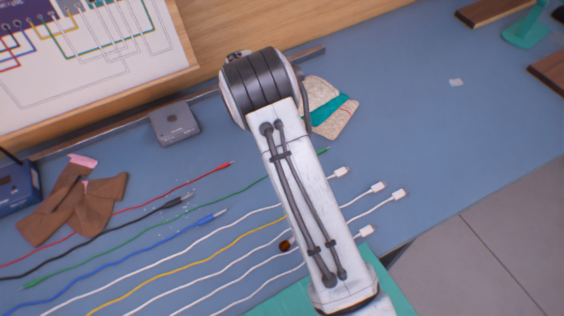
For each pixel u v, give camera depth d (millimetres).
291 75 298
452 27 1035
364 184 763
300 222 278
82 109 714
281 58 298
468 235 1506
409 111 869
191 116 843
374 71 950
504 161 780
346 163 794
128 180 794
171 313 636
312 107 832
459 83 913
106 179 795
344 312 278
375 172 778
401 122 851
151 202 761
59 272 683
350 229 709
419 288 1397
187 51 753
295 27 958
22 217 755
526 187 1617
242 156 817
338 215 287
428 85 913
